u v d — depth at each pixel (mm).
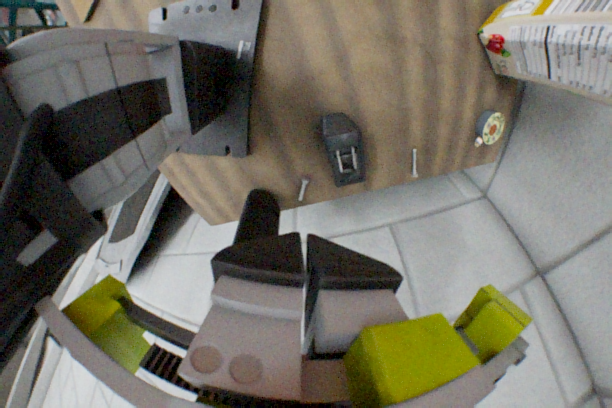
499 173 177
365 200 359
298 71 127
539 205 96
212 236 449
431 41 85
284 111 157
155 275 407
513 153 133
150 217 417
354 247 290
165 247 506
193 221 554
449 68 99
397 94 135
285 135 178
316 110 157
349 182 151
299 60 119
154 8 51
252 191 216
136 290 379
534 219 106
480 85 99
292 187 232
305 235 348
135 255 365
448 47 83
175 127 91
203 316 265
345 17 85
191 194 242
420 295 186
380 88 133
